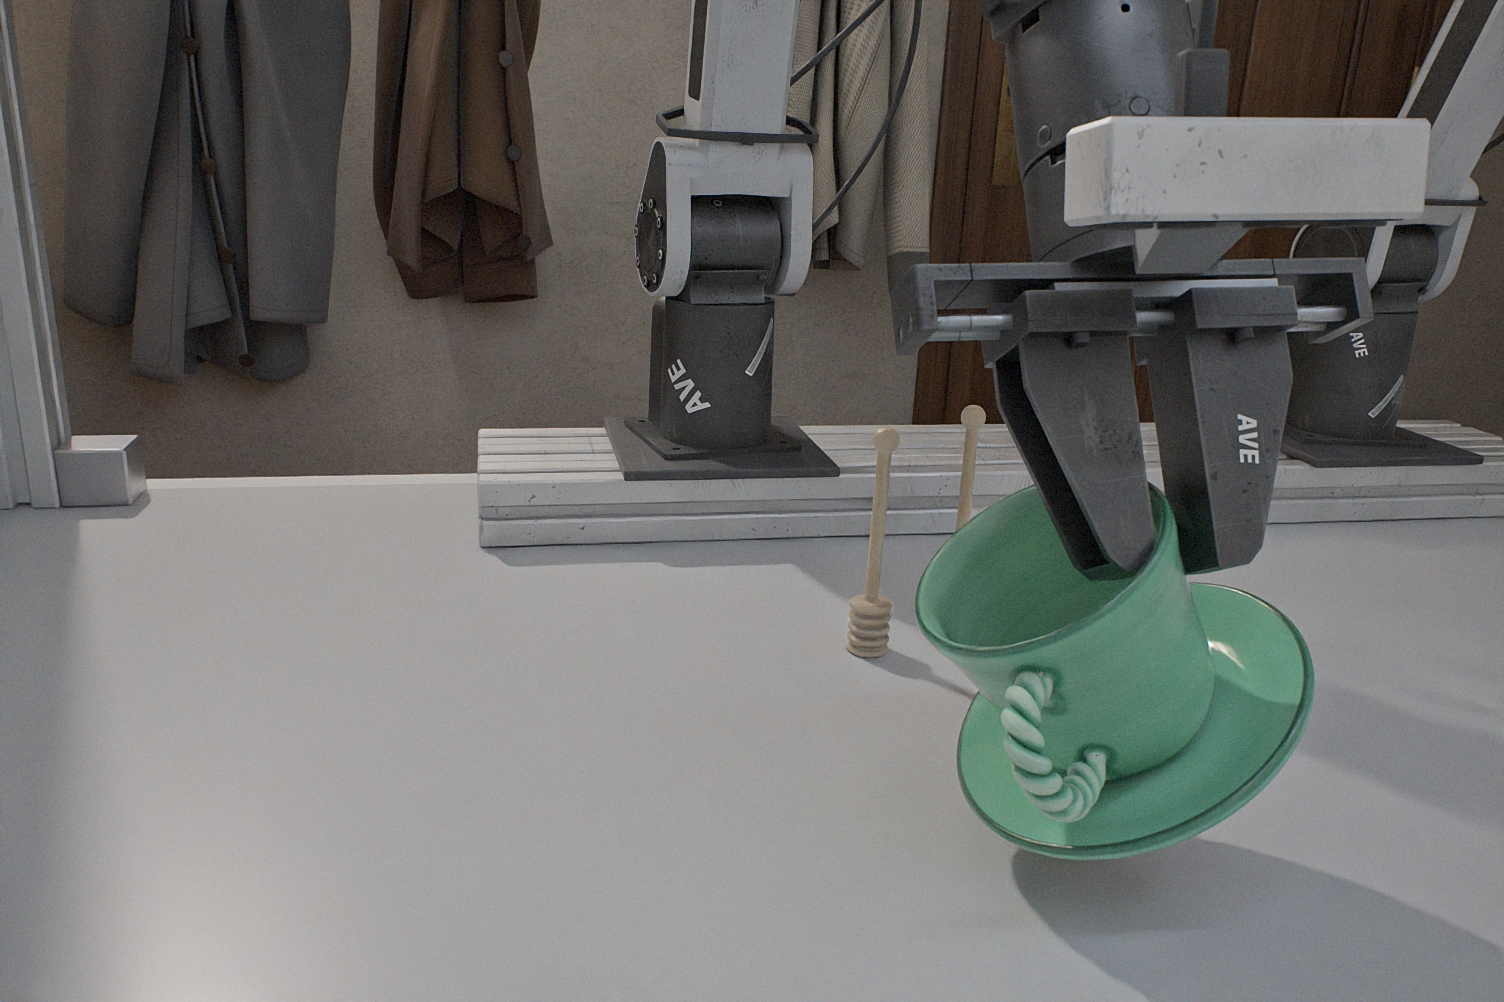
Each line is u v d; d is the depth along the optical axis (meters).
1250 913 0.384
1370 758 0.486
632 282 1.661
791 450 0.727
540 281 1.629
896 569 0.672
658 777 0.448
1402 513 0.801
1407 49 1.843
